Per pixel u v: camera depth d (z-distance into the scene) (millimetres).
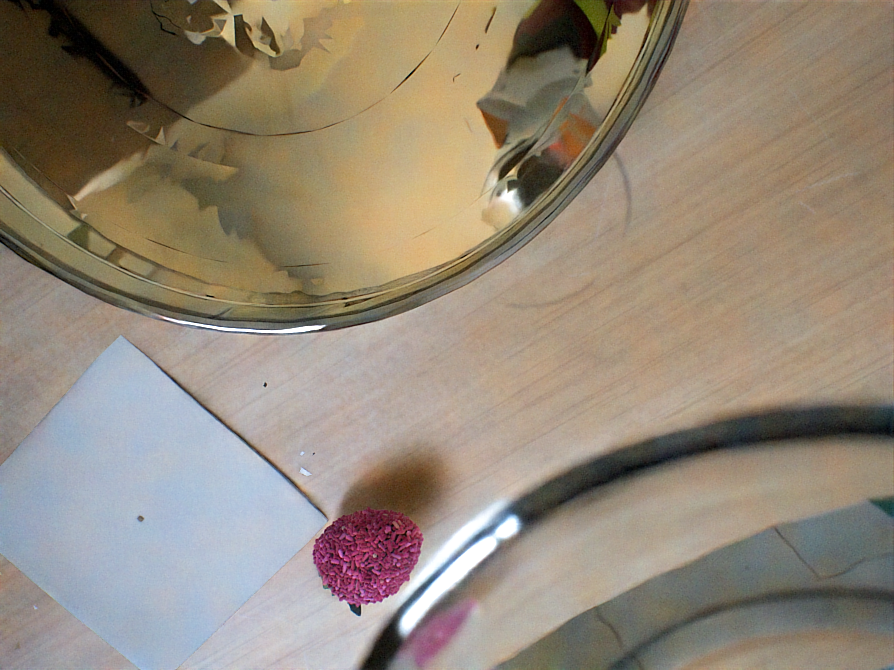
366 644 382
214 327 320
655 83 284
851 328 324
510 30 306
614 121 290
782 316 325
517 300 333
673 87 307
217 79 320
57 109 329
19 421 369
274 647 386
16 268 350
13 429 370
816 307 323
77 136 331
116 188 335
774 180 312
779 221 316
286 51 315
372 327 342
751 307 325
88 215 339
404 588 372
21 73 327
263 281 340
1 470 374
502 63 309
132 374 356
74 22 320
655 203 319
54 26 321
